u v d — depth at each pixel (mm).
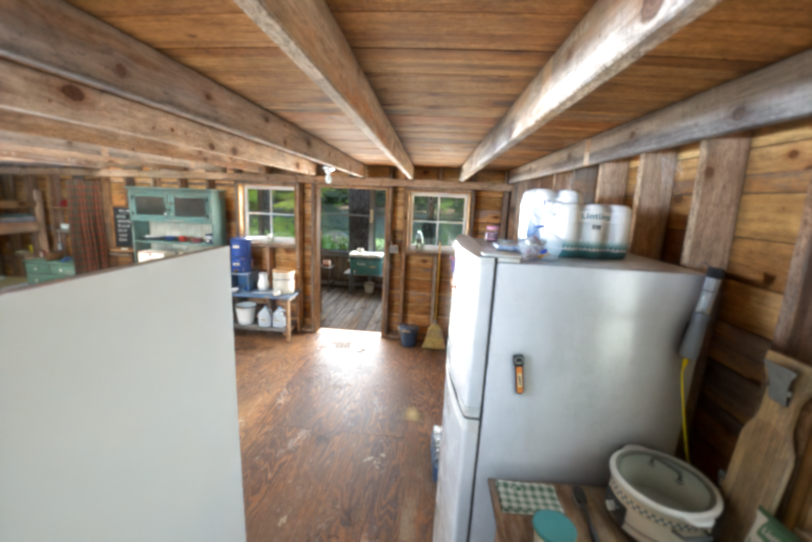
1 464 395
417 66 1152
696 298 1126
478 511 1333
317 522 2049
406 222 4622
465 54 1039
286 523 2030
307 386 3558
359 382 3688
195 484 767
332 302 6475
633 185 1976
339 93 948
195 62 1182
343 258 7488
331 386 3581
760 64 960
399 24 879
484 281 1173
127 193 4871
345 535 1976
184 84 1211
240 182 4704
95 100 1513
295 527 2008
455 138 2412
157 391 644
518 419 1251
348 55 1002
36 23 733
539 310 1176
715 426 1304
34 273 4728
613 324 1164
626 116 1613
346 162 3557
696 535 943
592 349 1184
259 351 4300
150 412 629
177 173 4706
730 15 735
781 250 1091
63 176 5056
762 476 910
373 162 4227
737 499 971
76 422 489
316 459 2560
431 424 3038
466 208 4642
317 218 4746
